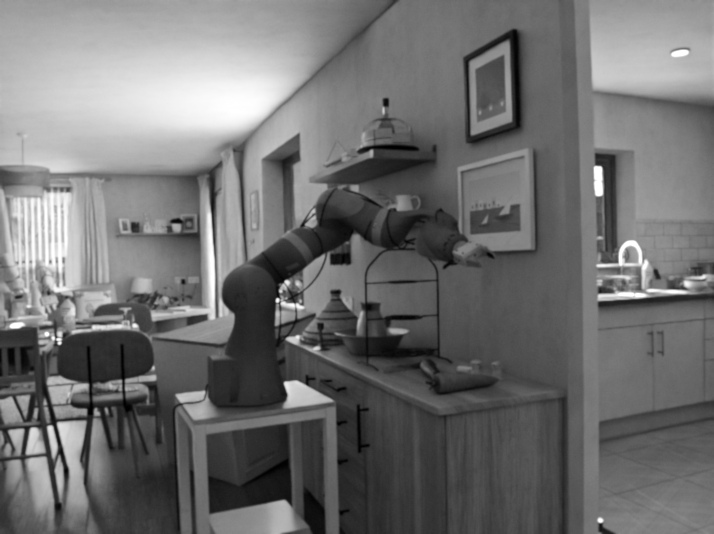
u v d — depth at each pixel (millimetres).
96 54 3331
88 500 2971
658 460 3344
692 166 4780
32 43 3113
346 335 2602
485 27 2093
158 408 3903
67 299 4303
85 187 7681
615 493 2909
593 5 2819
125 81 3862
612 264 4564
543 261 1848
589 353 1788
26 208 7550
